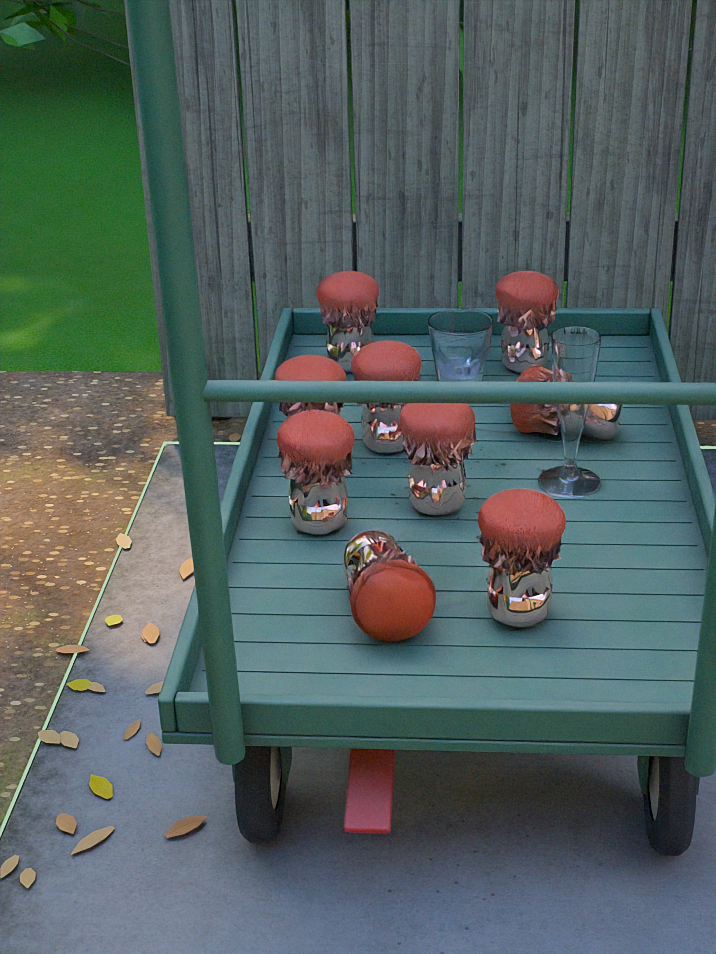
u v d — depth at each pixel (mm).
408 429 1439
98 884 1337
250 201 1968
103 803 1435
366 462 1608
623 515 1489
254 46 1868
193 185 1964
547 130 1892
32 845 1385
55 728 1542
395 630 1278
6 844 1387
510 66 1856
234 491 1486
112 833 1396
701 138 1883
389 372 1553
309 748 1501
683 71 1844
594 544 1440
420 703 1165
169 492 1995
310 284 2020
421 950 1255
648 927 1271
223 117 1916
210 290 2036
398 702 1167
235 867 1351
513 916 1287
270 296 2033
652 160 1901
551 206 1941
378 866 1347
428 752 1490
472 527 1476
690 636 1296
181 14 1856
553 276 1988
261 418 1655
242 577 1405
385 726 1175
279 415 1720
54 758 1498
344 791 1441
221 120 1918
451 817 1403
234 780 1303
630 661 1266
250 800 1298
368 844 1373
